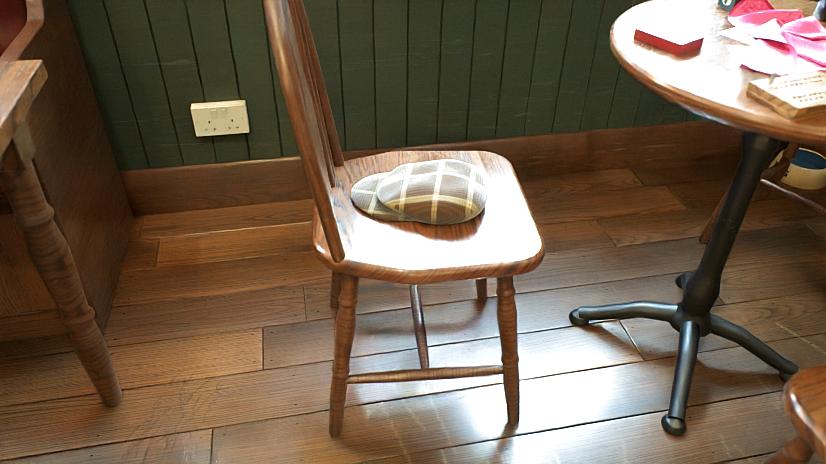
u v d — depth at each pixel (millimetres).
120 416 1342
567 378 1443
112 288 1617
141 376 1427
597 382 1436
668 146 2154
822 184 2086
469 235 1132
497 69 1873
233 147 1854
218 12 1619
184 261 1744
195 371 1441
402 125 1922
